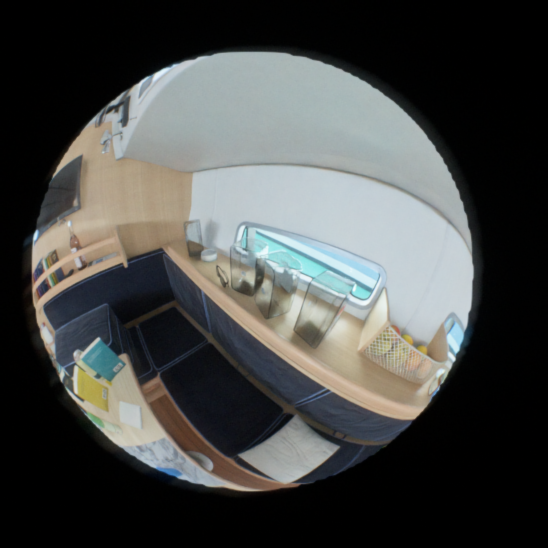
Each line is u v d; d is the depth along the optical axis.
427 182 0.105
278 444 0.296
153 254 0.811
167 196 0.773
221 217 0.777
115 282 0.650
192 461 0.121
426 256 0.247
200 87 0.100
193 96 0.127
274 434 0.367
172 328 0.876
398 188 0.258
